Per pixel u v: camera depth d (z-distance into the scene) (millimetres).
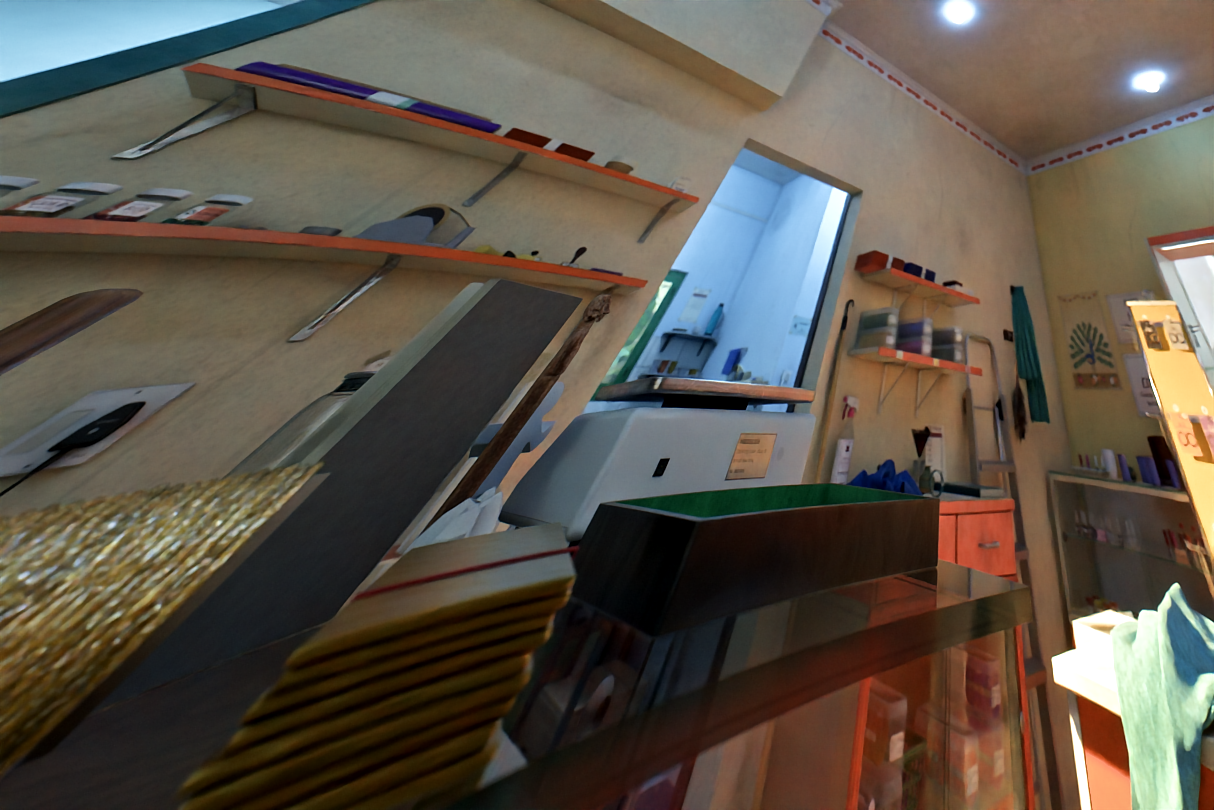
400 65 1324
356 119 1170
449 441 356
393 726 155
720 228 4363
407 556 244
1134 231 3241
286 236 978
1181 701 781
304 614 306
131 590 216
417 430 341
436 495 1039
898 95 3294
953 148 3516
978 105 3735
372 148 1208
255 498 237
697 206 1711
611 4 1681
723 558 253
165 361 947
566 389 1230
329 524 310
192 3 2940
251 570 290
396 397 331
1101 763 823
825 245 3751
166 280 980
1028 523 2188
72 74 1035
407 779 154
